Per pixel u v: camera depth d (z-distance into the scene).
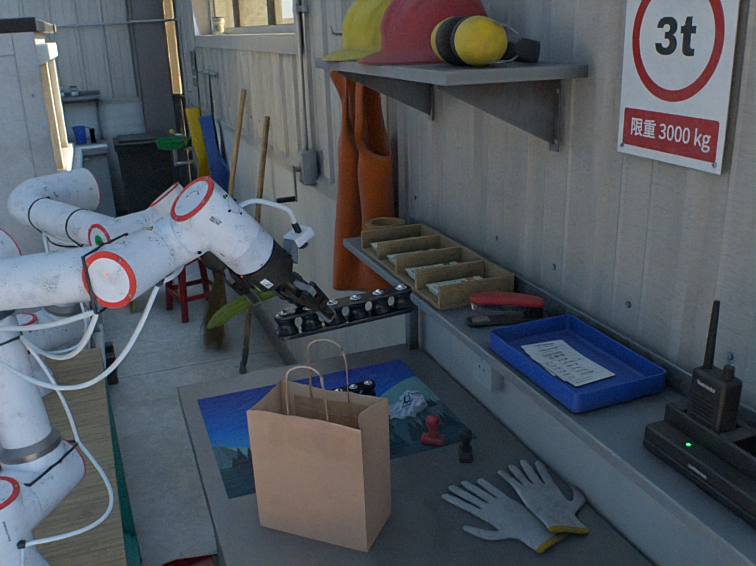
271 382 1.905
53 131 2.754
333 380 1.903
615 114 1.182
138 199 6.310
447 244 1.735
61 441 1.336
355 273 2.175
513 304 1.347
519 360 1.165
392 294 1.225
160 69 6.500
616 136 1.188
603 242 1.260
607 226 1.247
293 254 1.142
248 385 1.892
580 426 1.013
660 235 1.127
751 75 0.918
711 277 1.039
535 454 1.573
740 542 0.772
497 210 1.599
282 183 3.460
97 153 6.226
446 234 1.865
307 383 1.891
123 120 6.880
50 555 1.364
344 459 1.226
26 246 2.198
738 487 0.808
